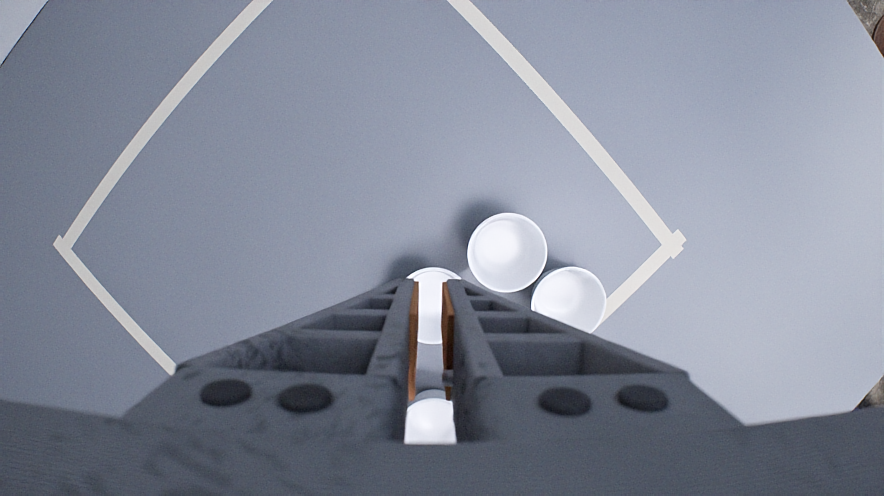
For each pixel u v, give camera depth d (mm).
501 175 566
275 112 550
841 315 605
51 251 566
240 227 568
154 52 534
